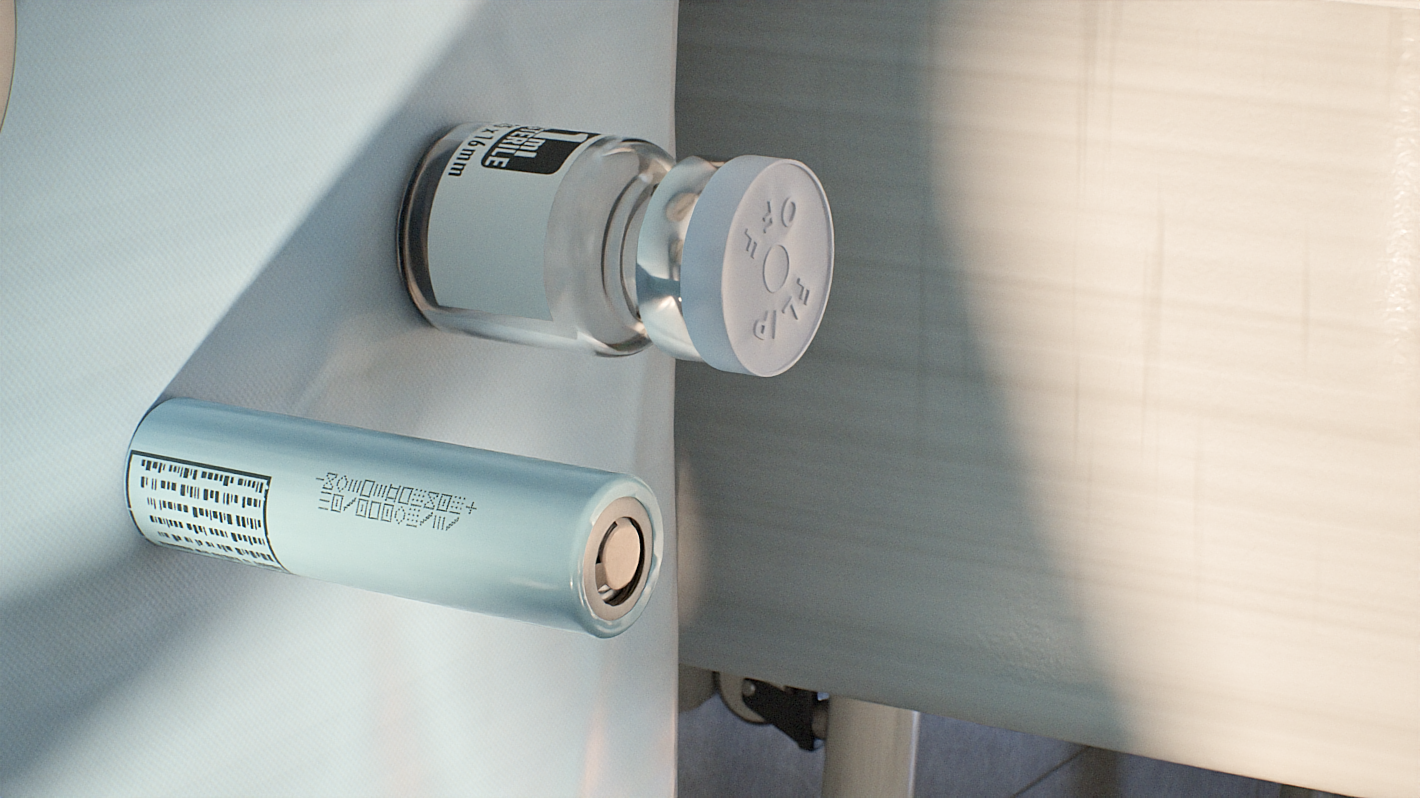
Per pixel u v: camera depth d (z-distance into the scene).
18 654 0.379
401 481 0.371
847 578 0.556
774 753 1.833
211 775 0.413
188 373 0.400
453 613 0.456
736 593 0.569
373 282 0.431
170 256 0.394
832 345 0.549
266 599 0.419
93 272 0.383
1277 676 0.517
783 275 0.420
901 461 0.546
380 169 0.429
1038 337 0.528
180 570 0.403
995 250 0.529
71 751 0.389
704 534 0.570
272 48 0.406
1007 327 0.530
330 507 0.375
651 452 0.499
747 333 0.415
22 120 0.369
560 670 0.482
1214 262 0.508
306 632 0.428
